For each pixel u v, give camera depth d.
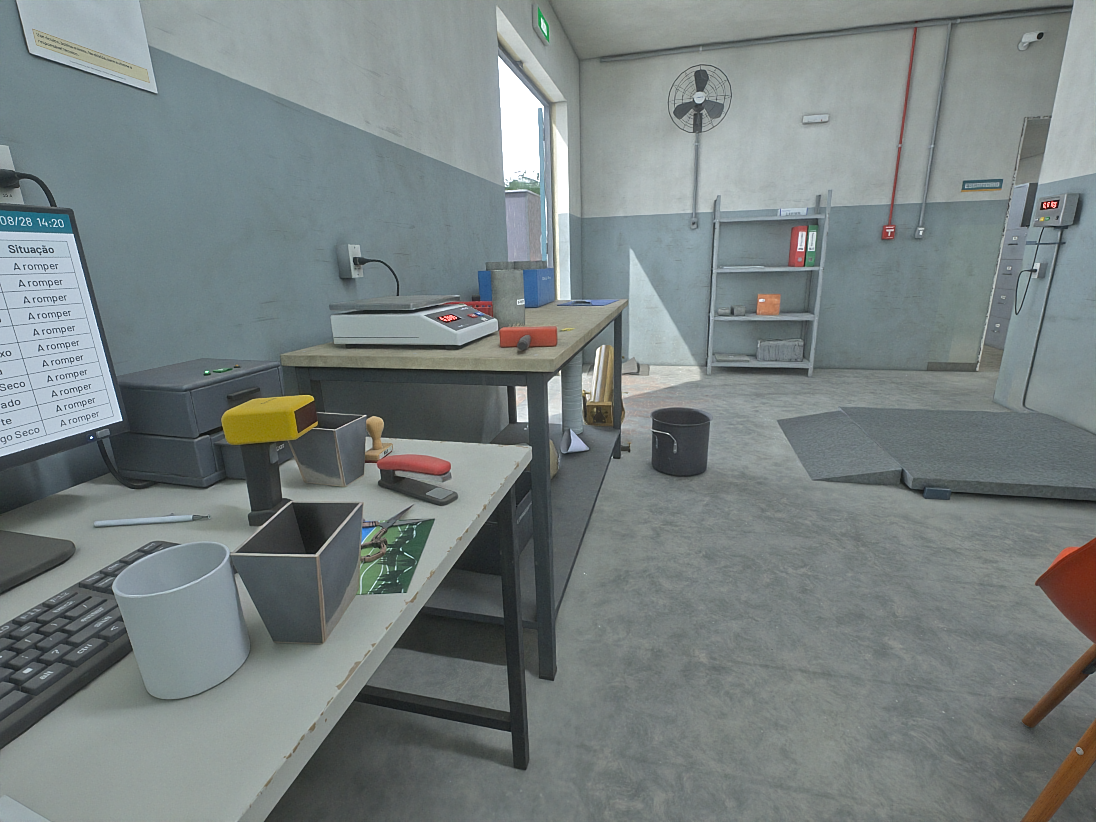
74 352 0.667
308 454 0.788
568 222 4.597
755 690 1.311
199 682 0.408
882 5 3.809
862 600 1.638
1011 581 1.704
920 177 4.376
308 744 0.378
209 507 0.741
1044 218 3.128
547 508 1.222
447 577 1.524
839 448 2.791
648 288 5.167
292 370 1.345
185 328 1.044
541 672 1.363
